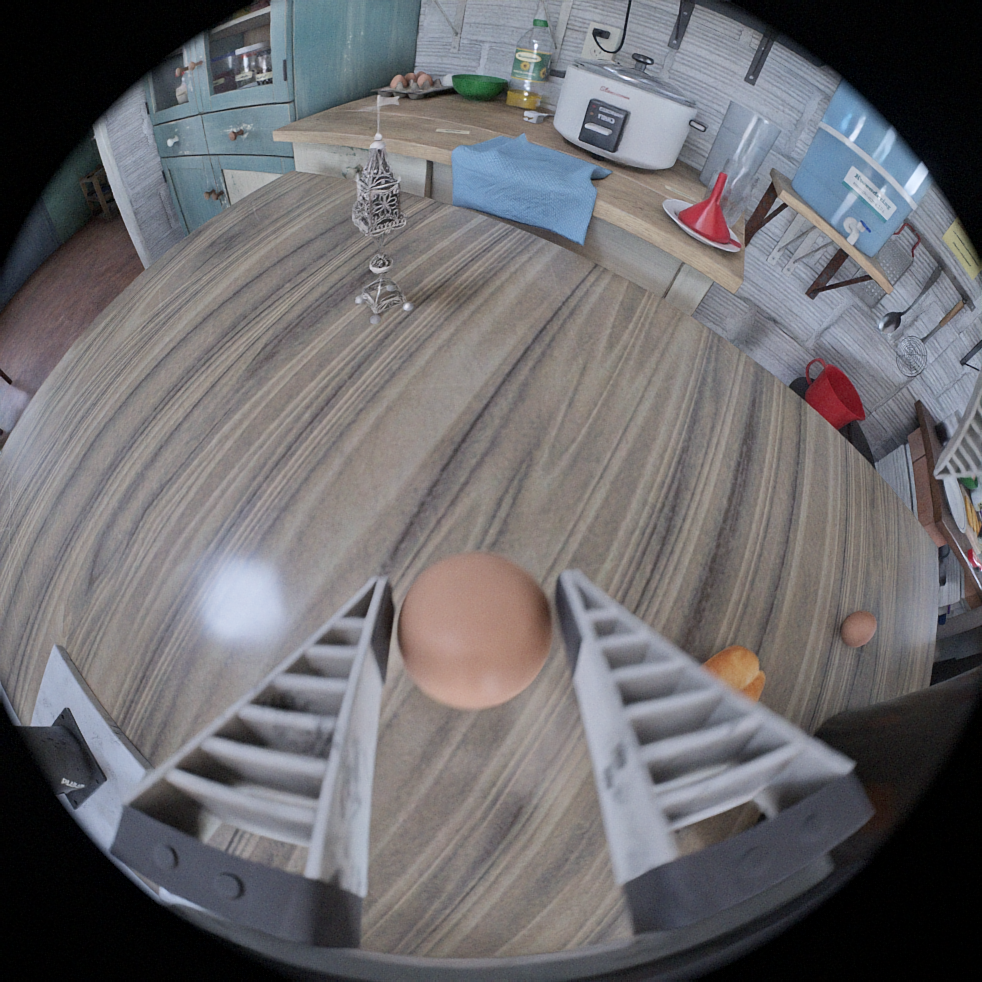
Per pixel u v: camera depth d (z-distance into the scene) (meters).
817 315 0.762
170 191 0.881
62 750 0.125
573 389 0.392
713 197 0.407
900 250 0.434
